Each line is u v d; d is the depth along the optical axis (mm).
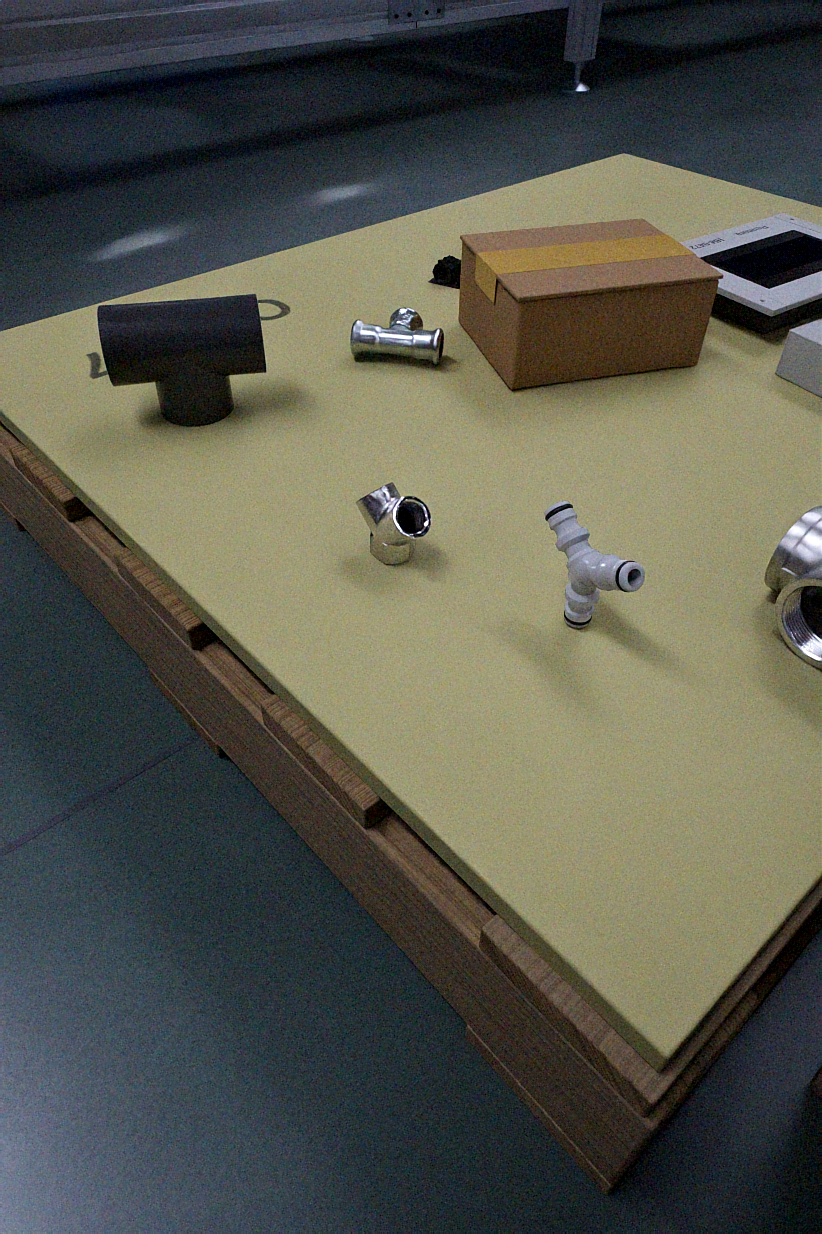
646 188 1093
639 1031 323
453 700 444
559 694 448
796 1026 466
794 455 625
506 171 1637
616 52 2548
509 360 677
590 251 704
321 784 450
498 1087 441
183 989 476
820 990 481
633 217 1009
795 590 454
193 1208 401
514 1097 438
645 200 1057
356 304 814
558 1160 417
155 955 490
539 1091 408
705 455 623
